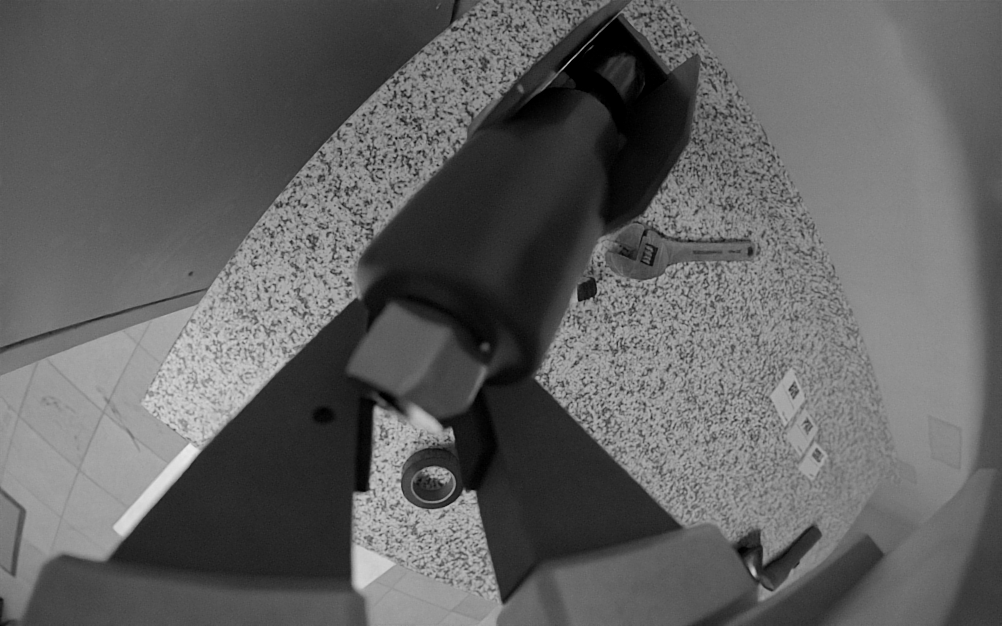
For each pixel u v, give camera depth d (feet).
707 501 1.545
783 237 1.373
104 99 0.447
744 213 1.321
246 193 1.316
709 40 0.966
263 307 0.882
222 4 0.545
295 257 0.890
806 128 0.968
